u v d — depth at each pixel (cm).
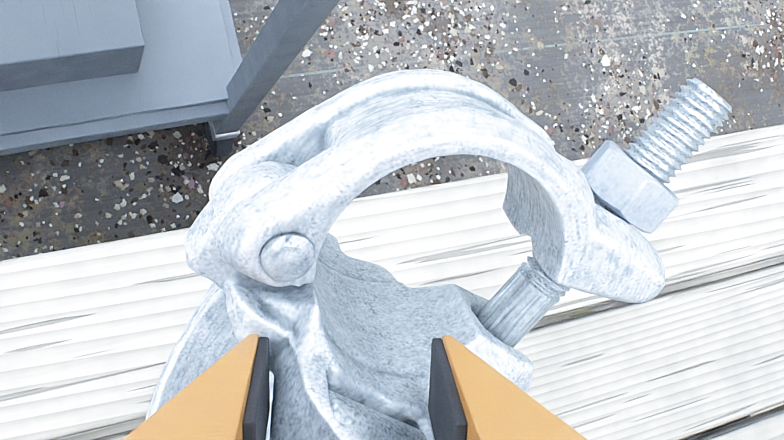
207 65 106.9
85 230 119.9
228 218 15.1
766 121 167.0
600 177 17.4
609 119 153.7
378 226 51.5
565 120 150.4
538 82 149.6
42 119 99.1
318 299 16.6
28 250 116.8
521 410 13.0
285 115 132.6
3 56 89.0
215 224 15.7
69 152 120.6
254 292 16.3
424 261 52.2
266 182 15.6
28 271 44.3
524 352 53.6
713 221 60.4
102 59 95.5
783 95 169.7
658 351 57.2
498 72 147.0
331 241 20.8
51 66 93.4
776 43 171.2
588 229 16.3
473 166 142.7
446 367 14.9
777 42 171.3
